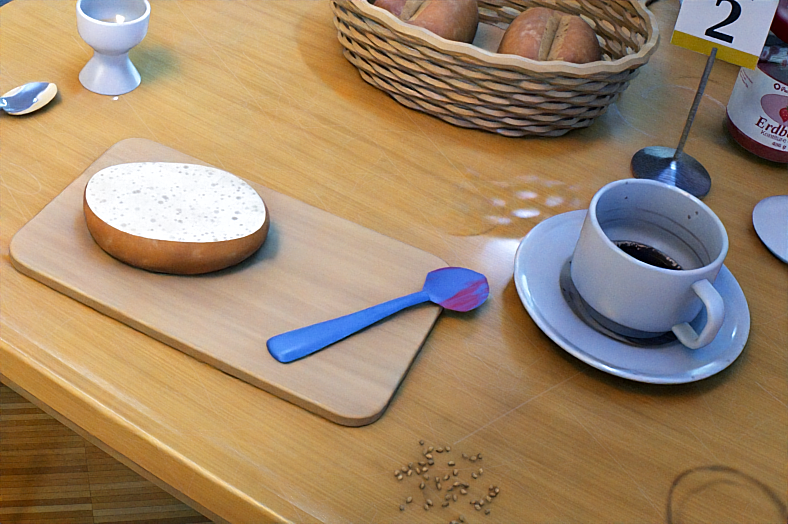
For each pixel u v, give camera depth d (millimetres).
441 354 604
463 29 828
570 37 789
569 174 746
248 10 920
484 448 547
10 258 657
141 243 632
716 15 683
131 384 582
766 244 670
